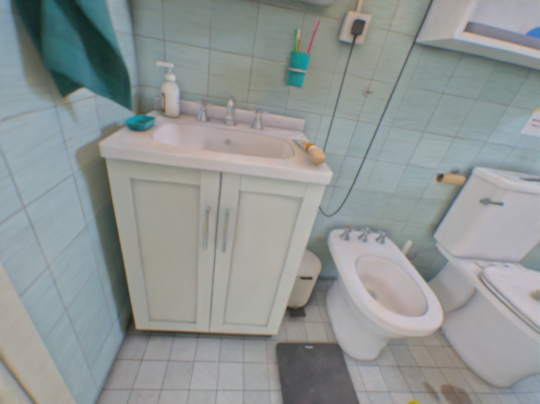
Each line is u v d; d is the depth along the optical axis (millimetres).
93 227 695
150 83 892
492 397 1056
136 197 661
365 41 862
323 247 1365
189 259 789
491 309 1023
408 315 1011
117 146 566
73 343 658
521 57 783
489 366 1082
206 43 838
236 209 690
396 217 1284
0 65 379
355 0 801
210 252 768
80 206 623
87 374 749
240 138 868
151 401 853
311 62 887
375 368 1079
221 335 1092
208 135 855
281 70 895
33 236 482
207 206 680
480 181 1094
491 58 908
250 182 649
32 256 485
